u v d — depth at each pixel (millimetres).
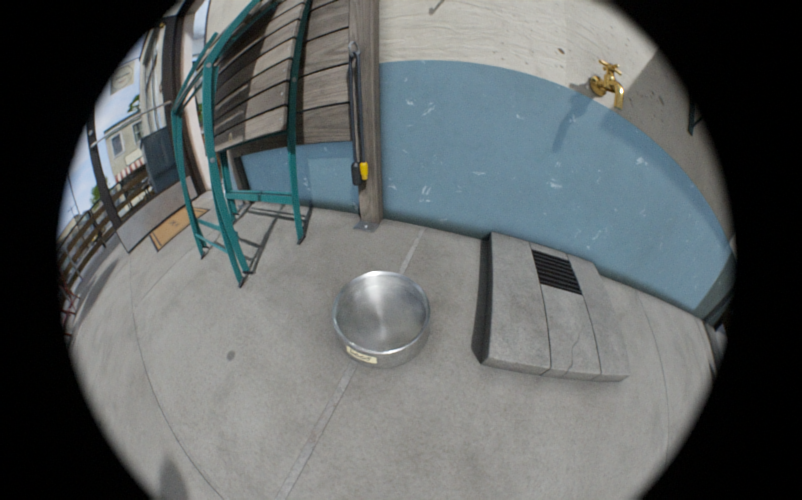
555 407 227
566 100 251
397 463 196
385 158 551
